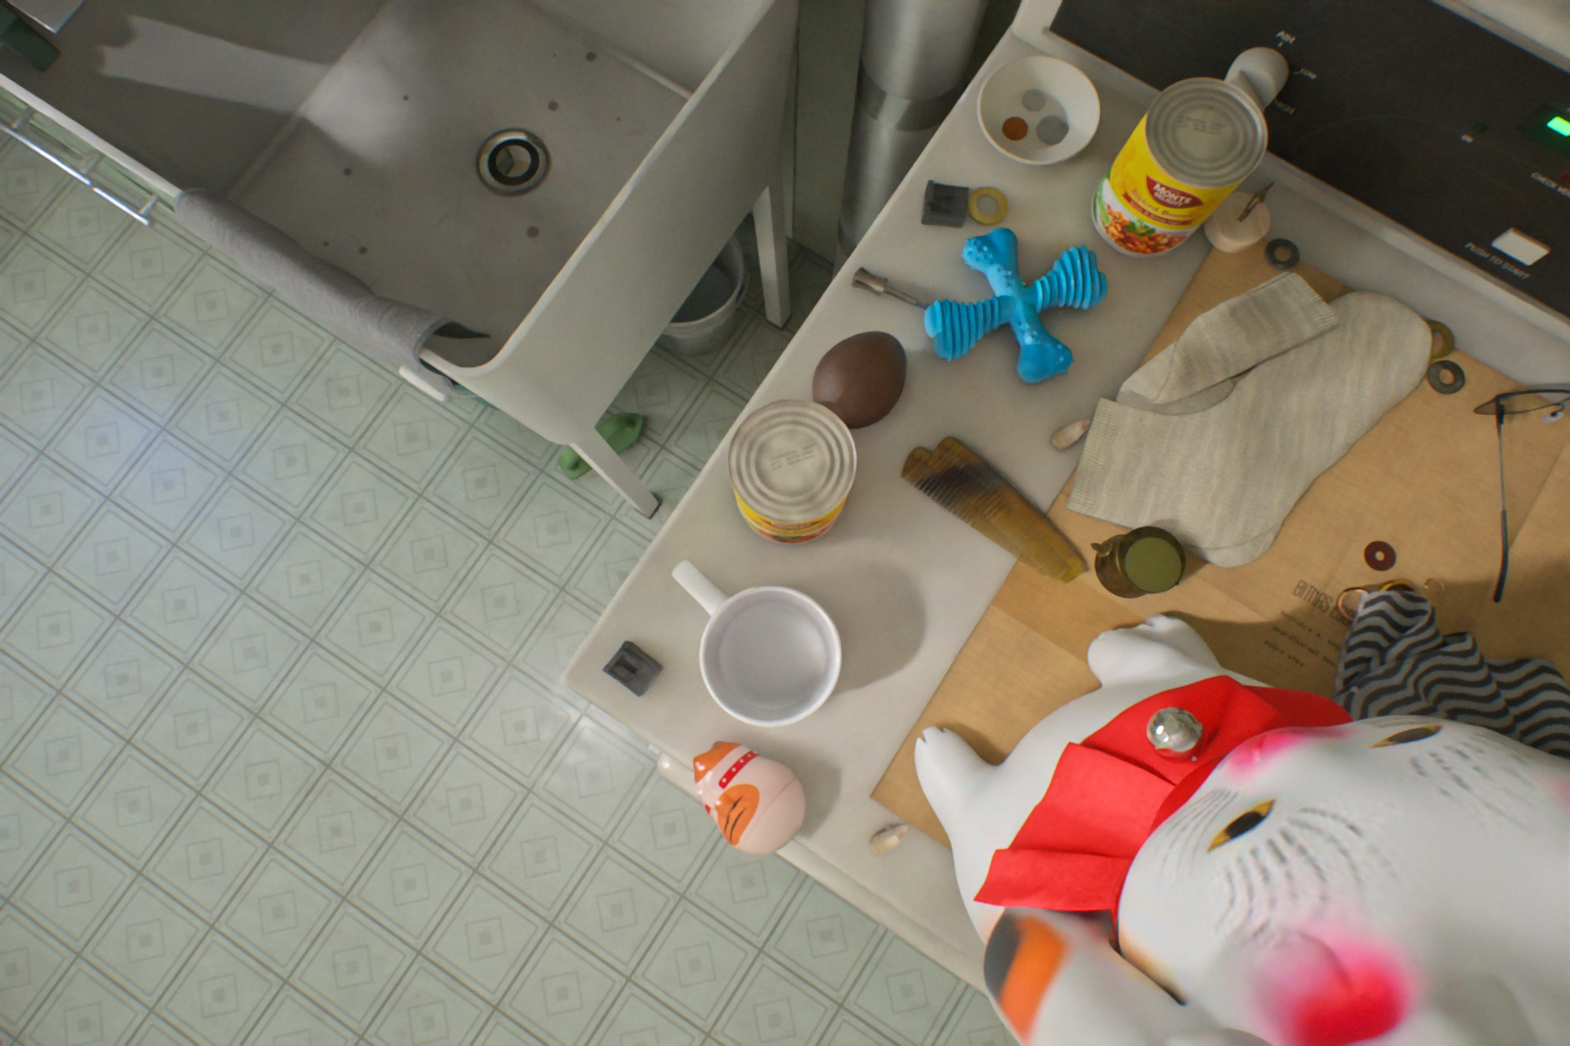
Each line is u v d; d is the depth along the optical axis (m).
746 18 0.910
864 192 1.033
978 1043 1.413
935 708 0.603
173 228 1.654
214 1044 1.417
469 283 1.049
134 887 1.457
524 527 1.556
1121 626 0.612
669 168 0.776
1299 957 0.262
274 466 1.576
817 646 0.607
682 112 0.744
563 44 1.101
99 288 1.634
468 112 1.086
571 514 1.559
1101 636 0.595
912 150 0.929
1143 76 0.661
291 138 1.081
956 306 0.631
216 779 1.486
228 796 1.481
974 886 0.509
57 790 1.484
